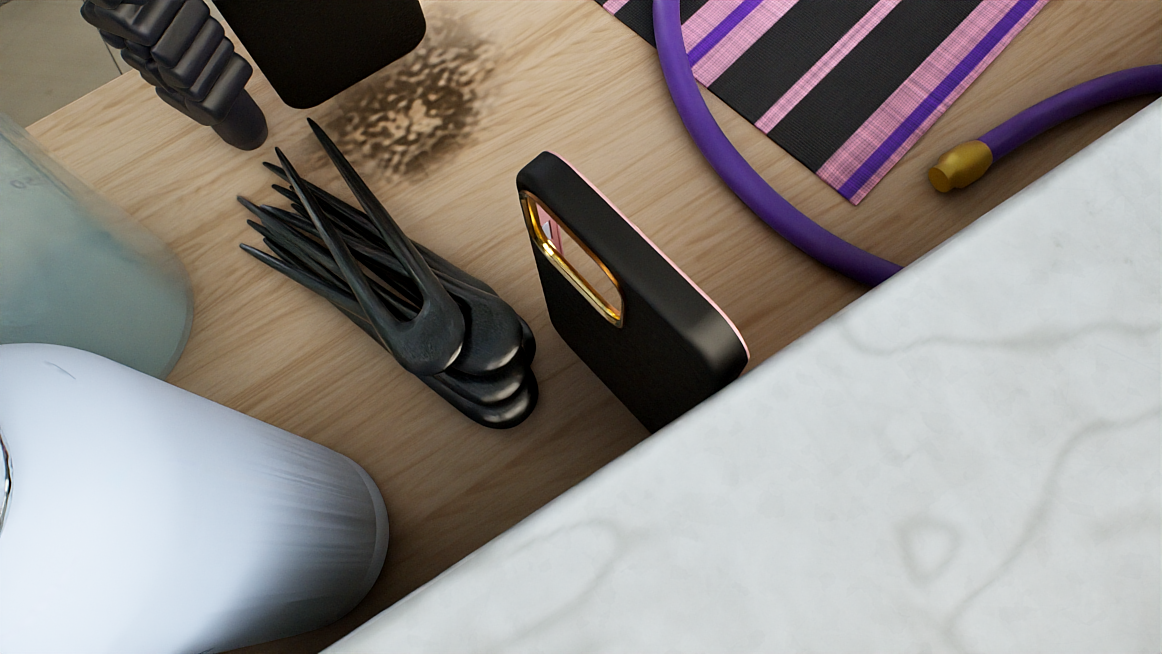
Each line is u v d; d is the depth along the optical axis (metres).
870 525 0.171
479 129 0.375
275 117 0.381
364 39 0.361
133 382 0.165
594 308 0.241
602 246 0.191
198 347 0.348
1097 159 0.195
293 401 0.339
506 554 0.173
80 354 0.164
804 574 0.169
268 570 0.205
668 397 0.247
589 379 0.337
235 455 0.191
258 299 0.353
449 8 0.396
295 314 0.351
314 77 0.362
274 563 0.207
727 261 0.350
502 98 0.379
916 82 0.371
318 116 0.380
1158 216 0.190
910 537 0.170
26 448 0.141
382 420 0.335
